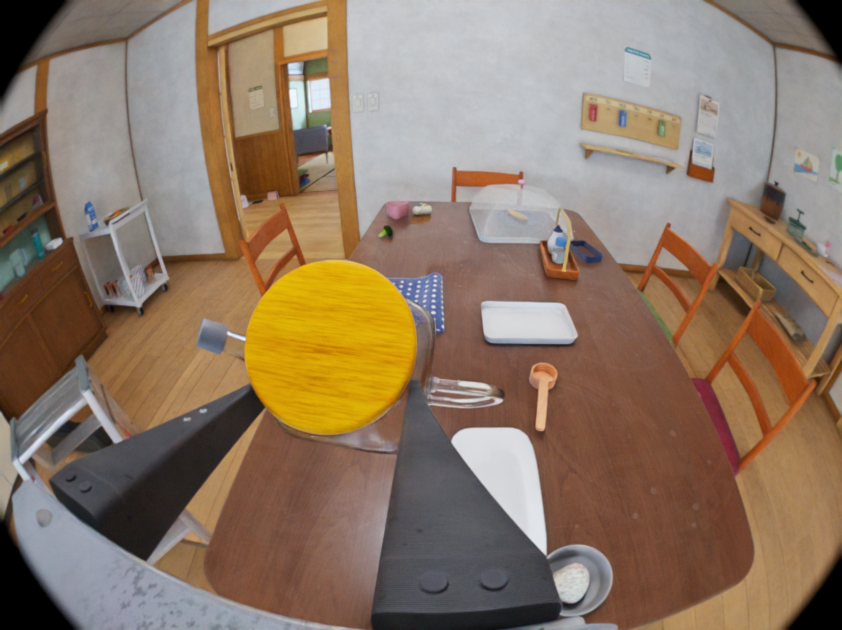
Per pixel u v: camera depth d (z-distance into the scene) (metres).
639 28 1.493
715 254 2.374
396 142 2.211
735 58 1.355
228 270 2.666
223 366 1.725
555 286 0.939
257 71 3.388
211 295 2.342
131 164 2.240
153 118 2.043
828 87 0.627
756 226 1.665
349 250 2.702
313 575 0.351
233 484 0.455
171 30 1.568
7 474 0.502
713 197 2.100
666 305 2.186
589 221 2.399
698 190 2.100
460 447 0.522
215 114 2.123
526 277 0.979
